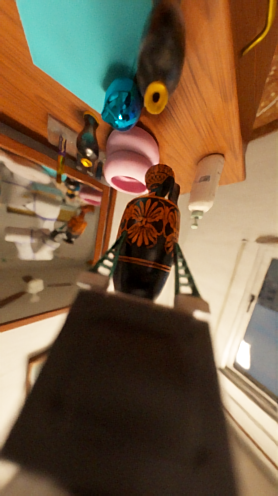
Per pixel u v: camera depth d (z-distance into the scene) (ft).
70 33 0.445
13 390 1.514
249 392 2.582
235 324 2.846
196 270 3.601
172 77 0.352
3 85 0.675
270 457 2.215
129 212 0.488
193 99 0.581
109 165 0.832
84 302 0.217
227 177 1.136
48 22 0.429
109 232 1.597
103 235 1.633
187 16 0.373
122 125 0.602
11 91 0.700
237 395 2.639
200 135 0.761
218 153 0.875
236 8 0.468
